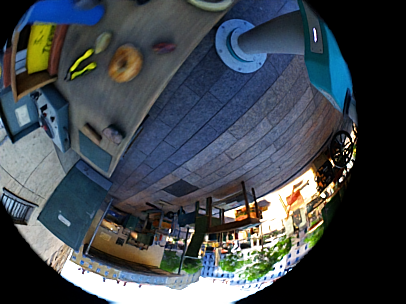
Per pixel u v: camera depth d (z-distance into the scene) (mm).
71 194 1530
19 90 120
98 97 313
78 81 294
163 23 183
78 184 1800
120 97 299
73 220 1155
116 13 171
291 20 86
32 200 493
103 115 346
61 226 845
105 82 282
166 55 223
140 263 2530
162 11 166
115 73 231
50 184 1096
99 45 197
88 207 1601
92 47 228
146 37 206
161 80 256
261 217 1741
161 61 232
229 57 730
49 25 109
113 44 221
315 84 89
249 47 475
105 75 270
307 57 77
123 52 200
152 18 178
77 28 189
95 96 313
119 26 193
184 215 1996
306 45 65
